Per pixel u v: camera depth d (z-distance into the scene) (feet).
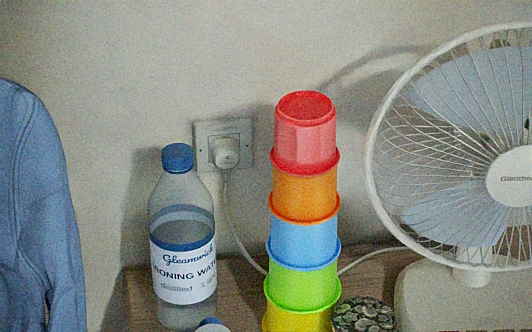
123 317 5.256
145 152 4.751
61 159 3.196
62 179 3.213
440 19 4.634
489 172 3.883
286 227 4.232
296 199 4.139
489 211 3.996
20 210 3.302
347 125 4.856
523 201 3.960
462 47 4.732
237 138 4.758
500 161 3.857
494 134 4.006
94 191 4.819
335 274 4.460
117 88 4.550
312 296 4.410
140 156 4.758
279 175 4.129
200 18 4.436
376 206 4.118
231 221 4.922
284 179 4.116
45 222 3.273
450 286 4.731
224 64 4.574
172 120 4.684
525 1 4.657
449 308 4.616
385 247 5.149
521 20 3.706
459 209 4.149
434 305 4.632
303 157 4.029
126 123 4.652
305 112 4.022
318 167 4.066
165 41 4.467
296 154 4.027
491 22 4.686
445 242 4.092
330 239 4.300
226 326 4.711
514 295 4.682
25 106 3.061
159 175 4.831
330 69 4.678
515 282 4.751
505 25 3.703
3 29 4.313
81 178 4.769
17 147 3.140
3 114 3.047
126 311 4.822
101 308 5.201
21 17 4.298
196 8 4.408
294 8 4.485
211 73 4.588
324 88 4.727
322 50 4.619
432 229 4.190
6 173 3.181
